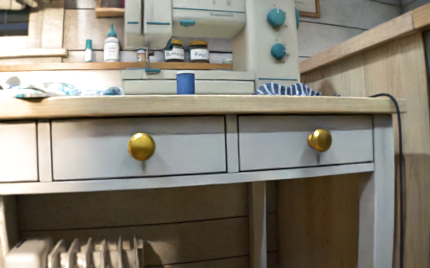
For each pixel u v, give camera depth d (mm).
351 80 733
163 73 615
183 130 438
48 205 952
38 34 953
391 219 527
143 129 425
